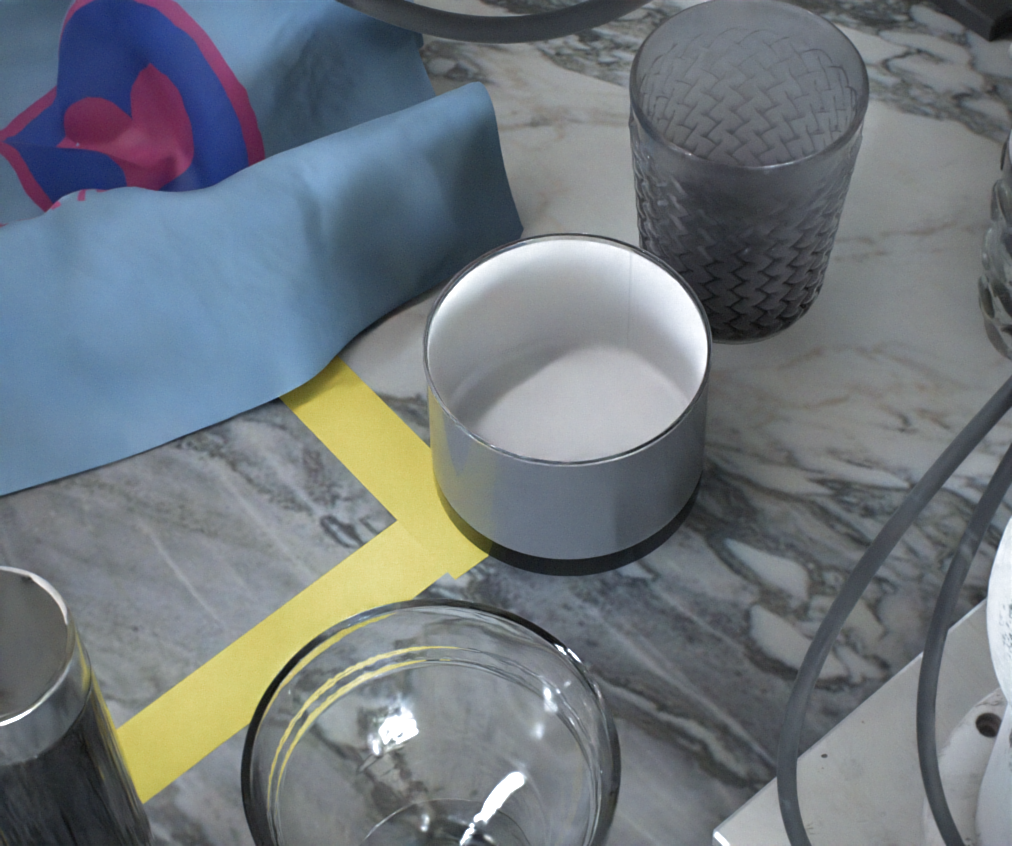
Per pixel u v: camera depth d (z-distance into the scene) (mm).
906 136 876
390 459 796
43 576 774
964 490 781
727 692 739
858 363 814
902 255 842
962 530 772
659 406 794
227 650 754
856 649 747
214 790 725
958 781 697
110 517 787
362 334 829
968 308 827
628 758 727
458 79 901
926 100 886
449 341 773
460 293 762
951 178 863
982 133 875
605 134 882
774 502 781
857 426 798
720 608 758
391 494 788
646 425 790
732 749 727
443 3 926
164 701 744
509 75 901
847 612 575
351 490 790
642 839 711
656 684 742
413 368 819
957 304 828
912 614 754
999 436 794
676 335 775
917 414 800
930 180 862
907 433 796
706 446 796
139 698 745
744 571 766
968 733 706
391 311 835
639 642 751
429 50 911
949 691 726
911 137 875
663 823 713
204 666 751
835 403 804
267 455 800
